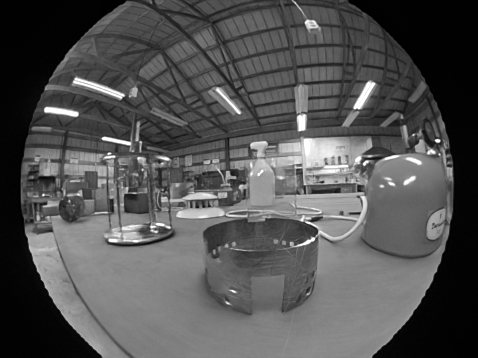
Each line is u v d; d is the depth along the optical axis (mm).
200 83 4439
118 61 2838
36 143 2004
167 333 58
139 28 1891
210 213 423
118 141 4752
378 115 4296
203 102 5034
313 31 573
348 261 124
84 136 4382
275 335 59
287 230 152
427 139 74
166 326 63
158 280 113
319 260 139
